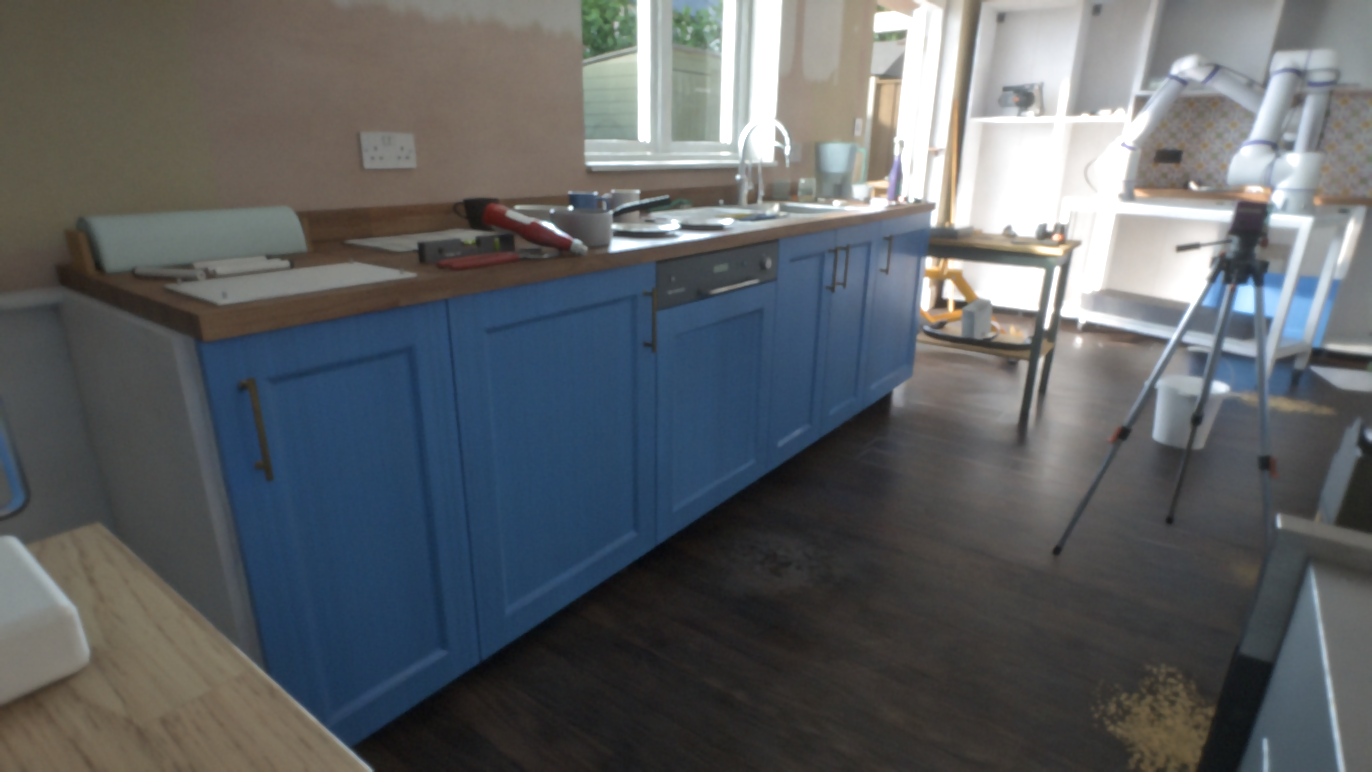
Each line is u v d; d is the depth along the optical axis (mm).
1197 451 2905
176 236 1313
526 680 1612
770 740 1459
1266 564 566
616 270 1638
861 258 2755
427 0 1791
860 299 2829
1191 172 4647
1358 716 390
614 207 2138
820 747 1444
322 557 1210
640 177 2558
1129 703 1571
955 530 2274
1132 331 4834
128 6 1332
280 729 289
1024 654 1719
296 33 1569
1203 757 651
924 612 1869
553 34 2123
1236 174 3653
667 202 1742
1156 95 4200
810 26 3268
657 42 2723
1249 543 2225
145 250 1276
